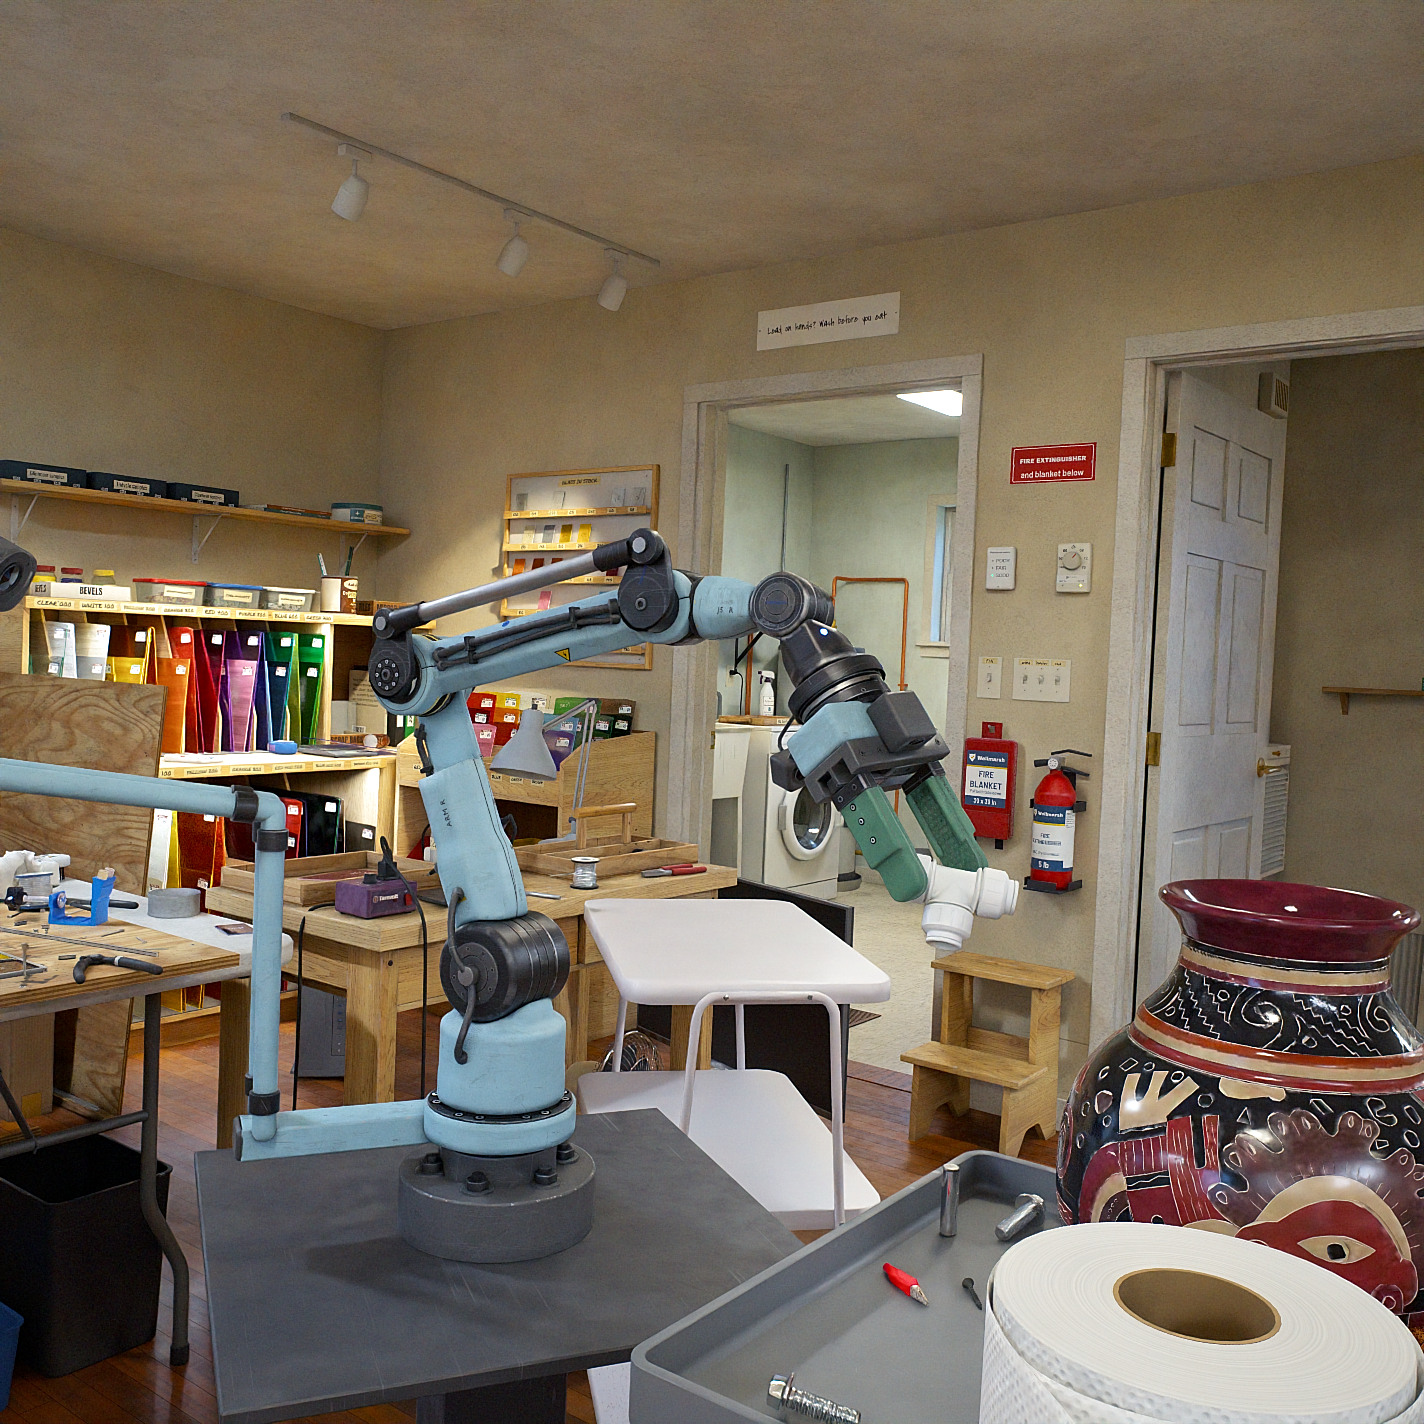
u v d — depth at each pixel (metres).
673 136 3.190
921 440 7.362
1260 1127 0.727
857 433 7.265
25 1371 2.255
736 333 4.282
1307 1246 0.703
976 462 3.771
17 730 3.867
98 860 3.552
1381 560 4.742
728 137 3.182
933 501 7.304
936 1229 1.019
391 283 4.607
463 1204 1.029
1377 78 2.730
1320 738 4.864
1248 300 3.343
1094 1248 0.410
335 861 2.735
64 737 3.709
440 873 1.096
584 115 3.087
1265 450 4.125
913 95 2.904
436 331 5.126
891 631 7.477
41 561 4.292
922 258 3.885
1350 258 3.203
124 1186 2.291
